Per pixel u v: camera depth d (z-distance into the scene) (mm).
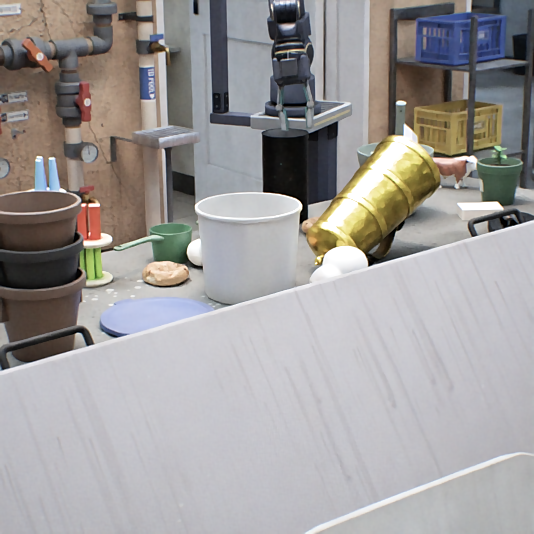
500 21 4919
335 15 4980
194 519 1844
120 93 4229
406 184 2415
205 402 1928
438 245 2577
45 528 1719
